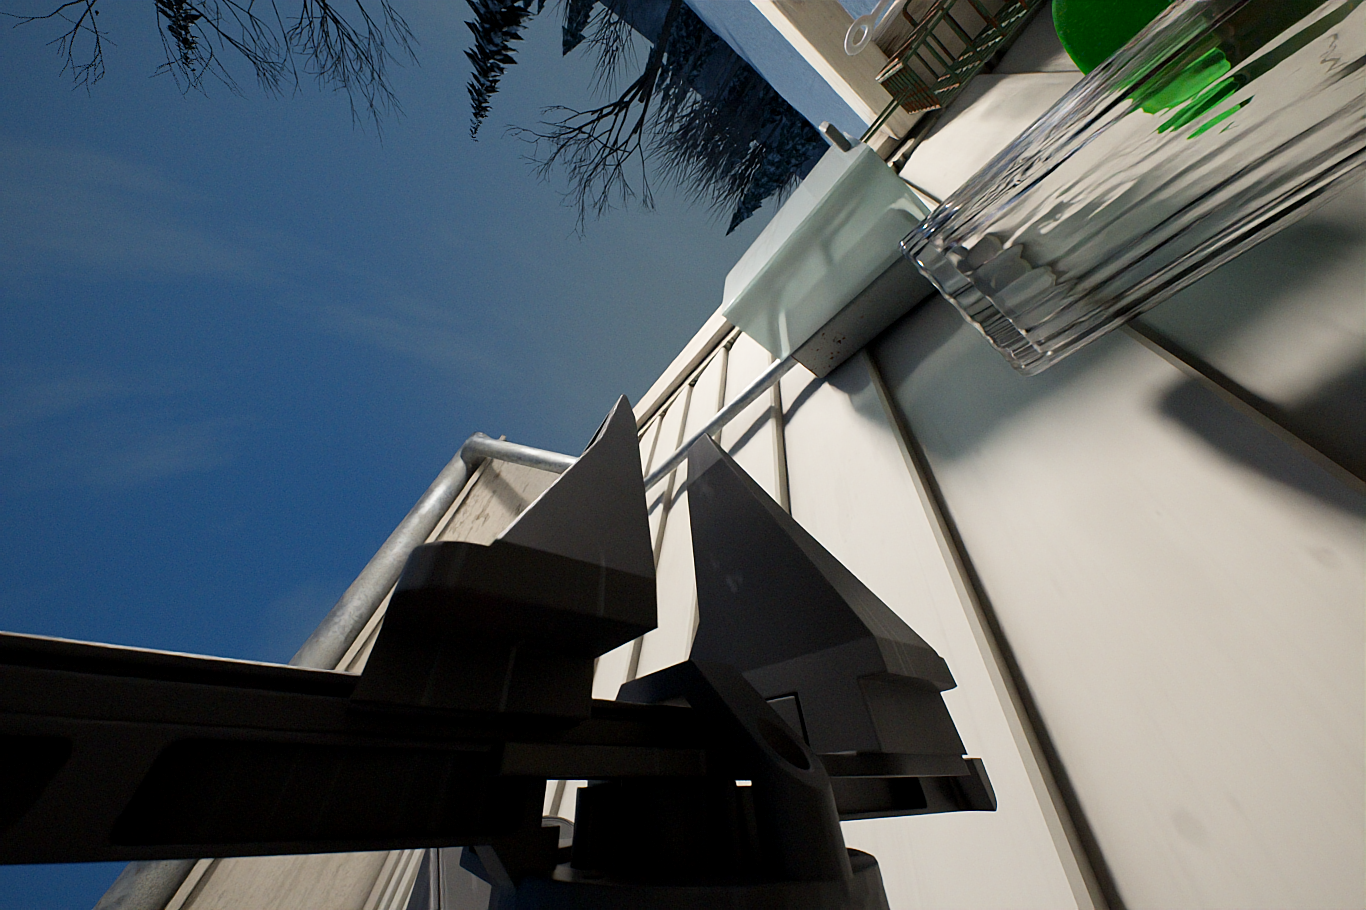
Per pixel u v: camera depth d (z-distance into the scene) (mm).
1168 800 105
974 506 194
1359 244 125
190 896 676
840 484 275
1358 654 90
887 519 224
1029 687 145
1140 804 109
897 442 245
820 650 76
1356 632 92
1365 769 84
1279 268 140
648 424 858
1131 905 104
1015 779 127
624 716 63
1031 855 116
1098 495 150
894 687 72
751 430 433
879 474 246
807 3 395
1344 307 123
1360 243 125
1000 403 205
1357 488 101
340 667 931
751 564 96
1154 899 101
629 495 65
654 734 63
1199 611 115
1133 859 107
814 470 310
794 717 75
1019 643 153
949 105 423
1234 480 121
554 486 56
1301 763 91
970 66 302
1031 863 116
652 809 55
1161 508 133
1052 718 135
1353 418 113
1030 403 191
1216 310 152
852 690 68
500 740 52
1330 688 92
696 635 106
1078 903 105
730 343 682
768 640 86
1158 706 114
